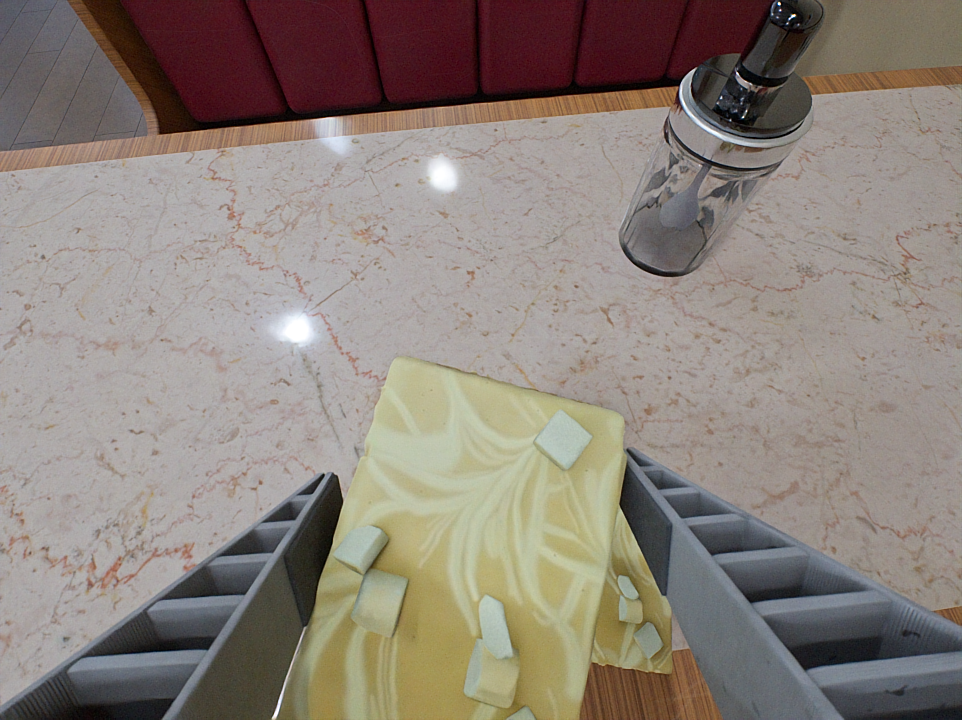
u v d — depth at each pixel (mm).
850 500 235
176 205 335
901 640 55
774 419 255
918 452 245
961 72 393
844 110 369
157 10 611
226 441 255
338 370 273
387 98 767
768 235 313
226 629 59
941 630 51
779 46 175
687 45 737
